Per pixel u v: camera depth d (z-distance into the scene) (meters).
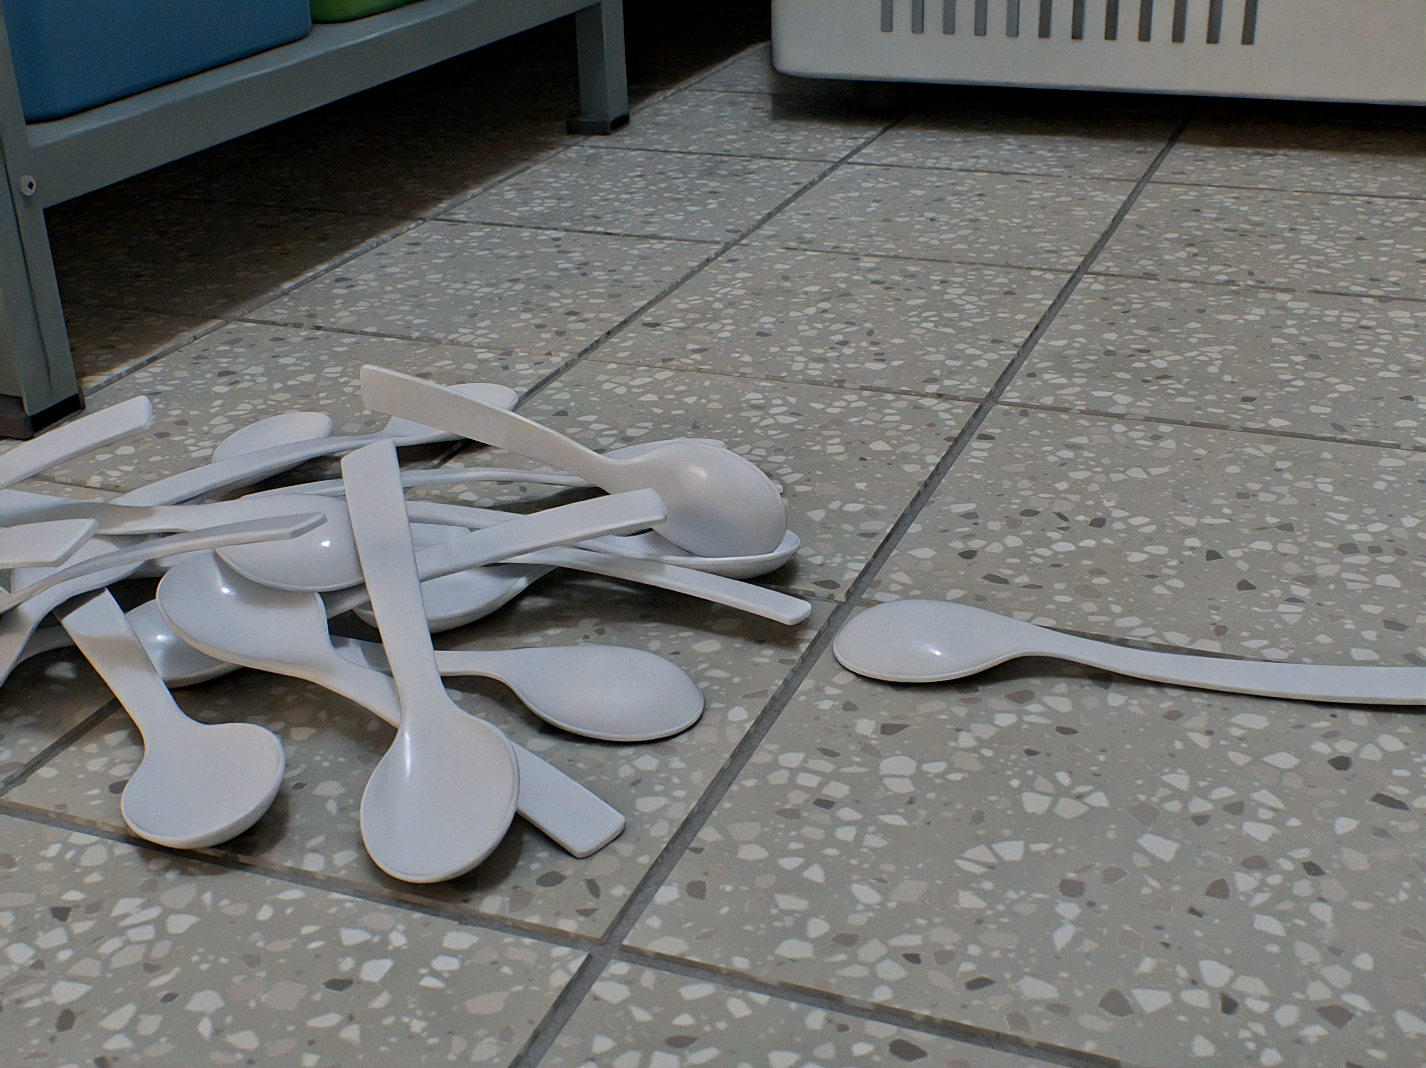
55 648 0.602
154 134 0.828
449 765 0.504
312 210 1.120
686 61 1.527
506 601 0.606
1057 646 0.562
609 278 0.966
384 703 0.528
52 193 0.772
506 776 0.489
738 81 1.444
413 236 1.053
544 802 0.495
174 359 0.866
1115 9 1.166
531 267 0.988
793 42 1.258
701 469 0.613
